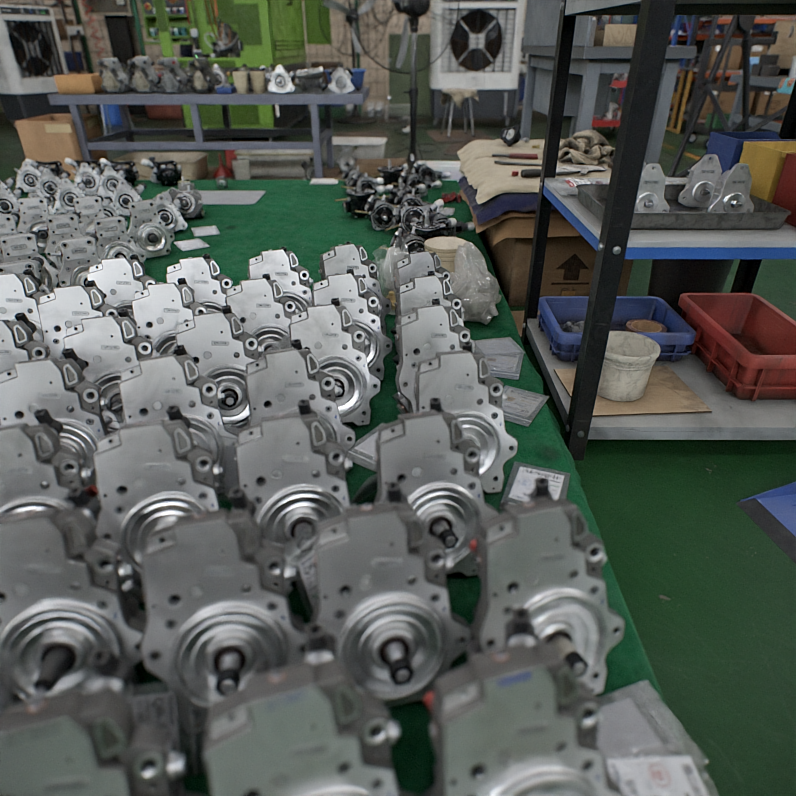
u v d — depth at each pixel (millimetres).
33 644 627
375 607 621
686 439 1300
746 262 1696
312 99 3562
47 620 623
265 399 940
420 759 627
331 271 1427
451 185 3171
